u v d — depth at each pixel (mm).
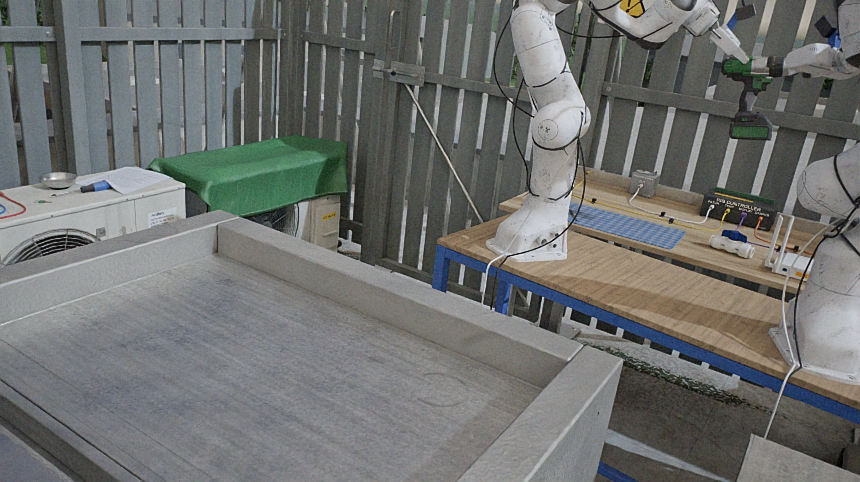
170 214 2474
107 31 2604
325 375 785
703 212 2256
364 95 3317
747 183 2466
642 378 2790
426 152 3159
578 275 1635
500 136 2928
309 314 919
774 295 2512
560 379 735
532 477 587
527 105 2823
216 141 3244
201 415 692
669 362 2941
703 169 2537
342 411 723
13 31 2323
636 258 1787
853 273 1299
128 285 944
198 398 718
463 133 3025
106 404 693
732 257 1901
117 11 2647
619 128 2672
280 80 3474
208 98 3133
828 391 1244
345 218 3573
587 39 2591
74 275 883
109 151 3839
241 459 637
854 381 1270
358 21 3226
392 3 3023
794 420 2613
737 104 2393
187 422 680
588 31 2577
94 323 839
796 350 1344
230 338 840
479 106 2947
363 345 857
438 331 874
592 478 836
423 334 889
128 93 2785
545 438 634
